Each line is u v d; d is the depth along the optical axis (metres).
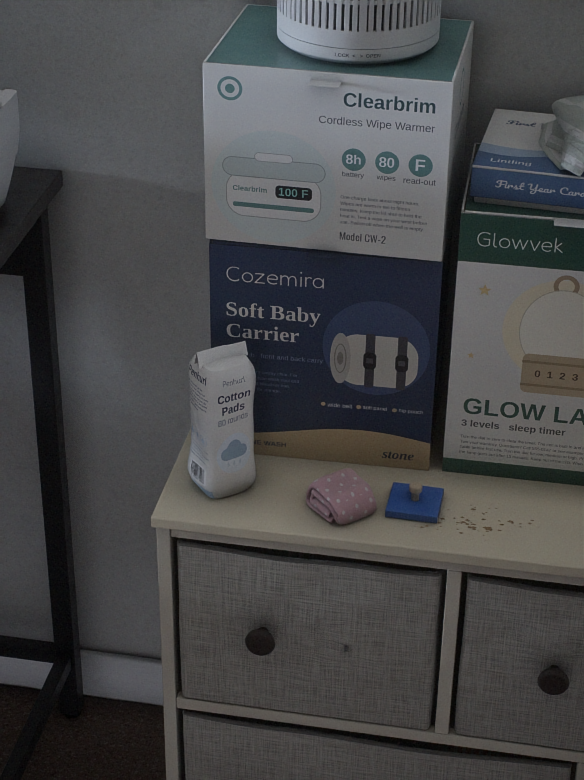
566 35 1.755
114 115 1.904
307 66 1.605
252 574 1.762
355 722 1.847
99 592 2.292
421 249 1.669
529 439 1.778
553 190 1.634
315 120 1.619
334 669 1.808
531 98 1.799
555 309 1.690
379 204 1.652
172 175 1.930
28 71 1.895
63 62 1.880
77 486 2.201
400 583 1.730
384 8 1.573
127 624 2.314
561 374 1.729
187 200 1.944
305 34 1.604
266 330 1.758
